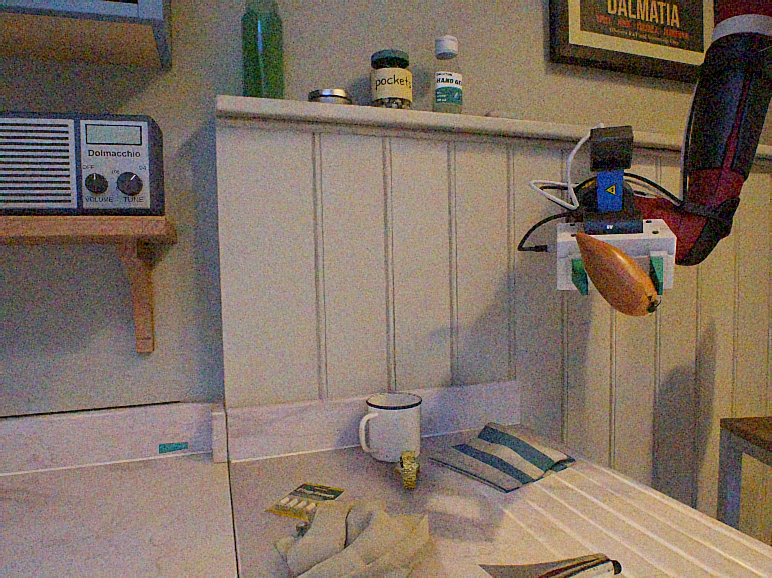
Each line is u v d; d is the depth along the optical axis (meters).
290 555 0.437
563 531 0.519
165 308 0.765
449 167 0.843
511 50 0.936
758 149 1.032
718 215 0.648
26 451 0.691
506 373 0.893
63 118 0.573
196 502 0.601
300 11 0.809
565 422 0.939
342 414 0.778
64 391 0.725
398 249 0.817
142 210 0.600
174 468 0.706
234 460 0.728
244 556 0.485
